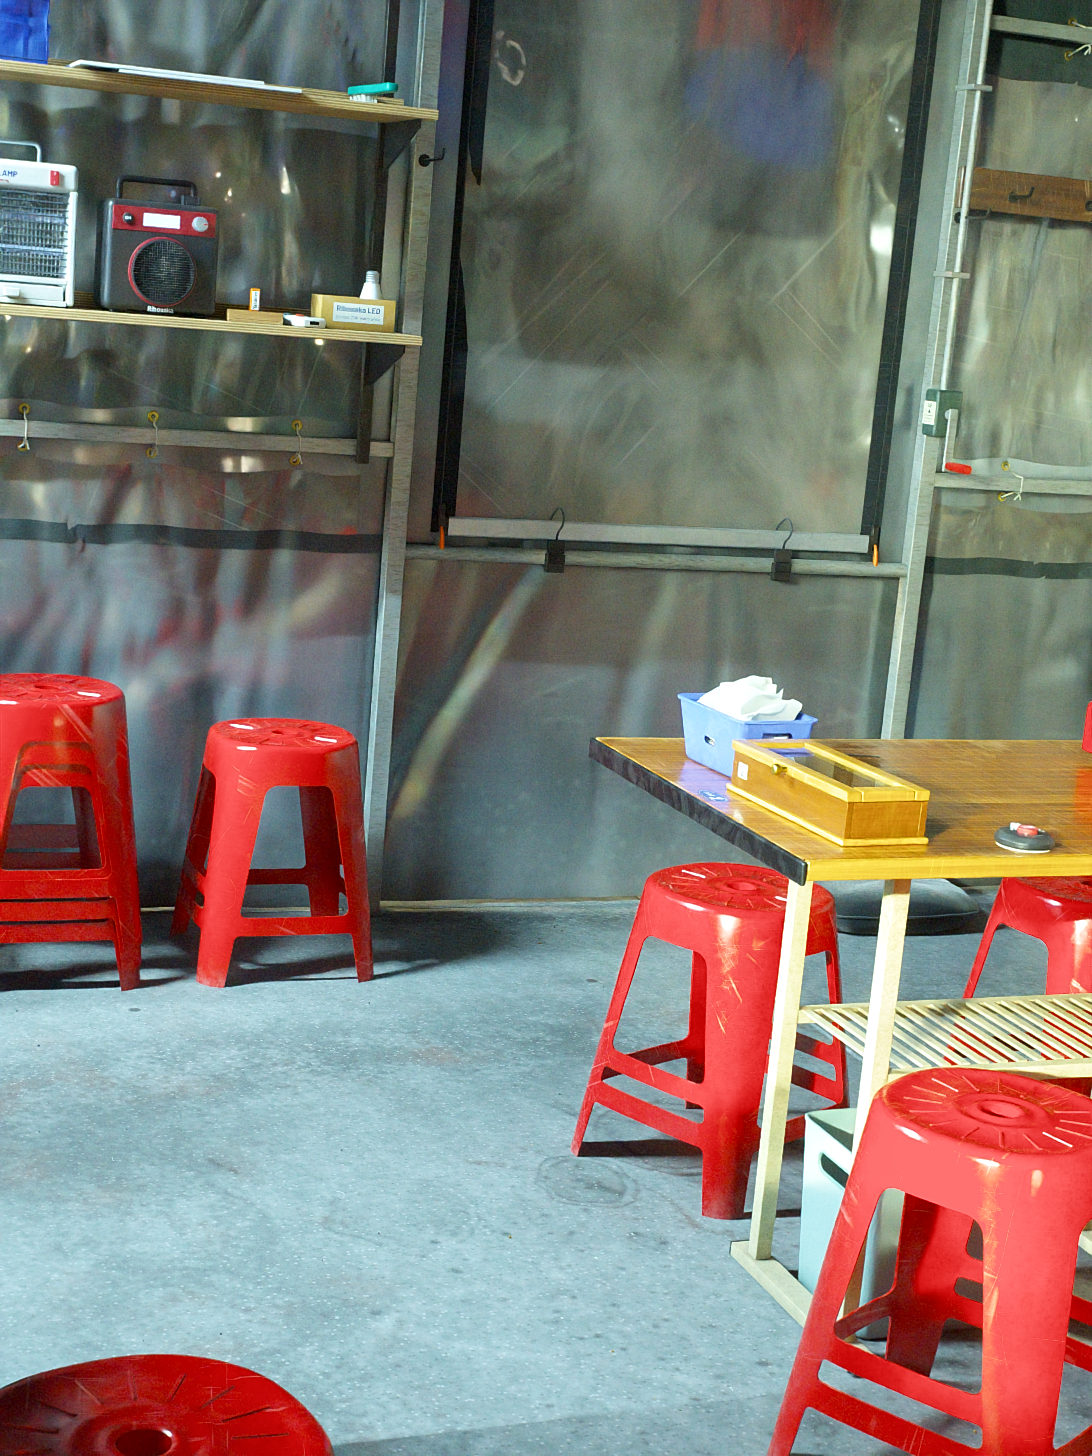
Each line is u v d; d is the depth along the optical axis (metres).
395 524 4.506
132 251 3.994
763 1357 2.868
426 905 4.802
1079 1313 2.685
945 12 4.738
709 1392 2.764
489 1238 3.154
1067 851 2.628
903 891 2.752
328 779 4.162
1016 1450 2.402
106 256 3.985
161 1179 3.259
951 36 4.755
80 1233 3.057
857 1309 2.729
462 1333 2.862
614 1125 3.624
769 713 2.851
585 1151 3.504
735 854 5.043
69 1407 1.716
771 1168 3.072
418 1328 2.866
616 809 4.912
